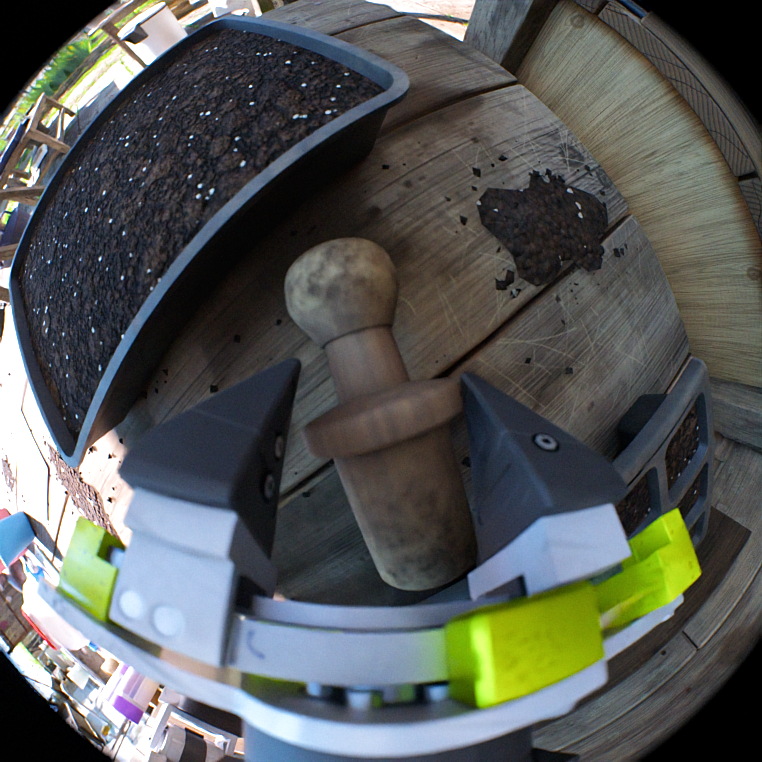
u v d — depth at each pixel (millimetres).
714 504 150
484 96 106
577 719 78
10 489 147
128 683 135
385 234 120
